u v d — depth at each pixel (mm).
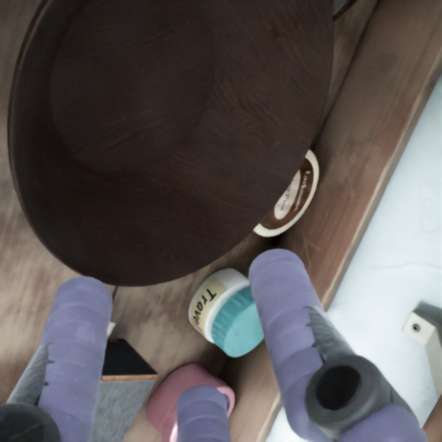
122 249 283
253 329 397
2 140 250
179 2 275
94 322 122
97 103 271
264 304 122
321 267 407
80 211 270
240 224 319
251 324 392
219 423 146
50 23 220
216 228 317
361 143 387
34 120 239
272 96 316
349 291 409
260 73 311
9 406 94
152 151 308
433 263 368
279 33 295
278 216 385
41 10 183
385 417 85
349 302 409
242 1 282
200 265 304
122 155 296
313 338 107
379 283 393
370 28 384
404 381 380
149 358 399
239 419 456
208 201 321
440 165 366
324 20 282
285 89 312
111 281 264
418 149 376
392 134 372
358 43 391
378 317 393
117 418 339
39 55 226
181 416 149
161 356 408
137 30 267
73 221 262
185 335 416
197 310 392
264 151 324
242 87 315
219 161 325
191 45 292
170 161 318
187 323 410
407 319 368
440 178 366
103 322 125
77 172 277
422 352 372
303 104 313
